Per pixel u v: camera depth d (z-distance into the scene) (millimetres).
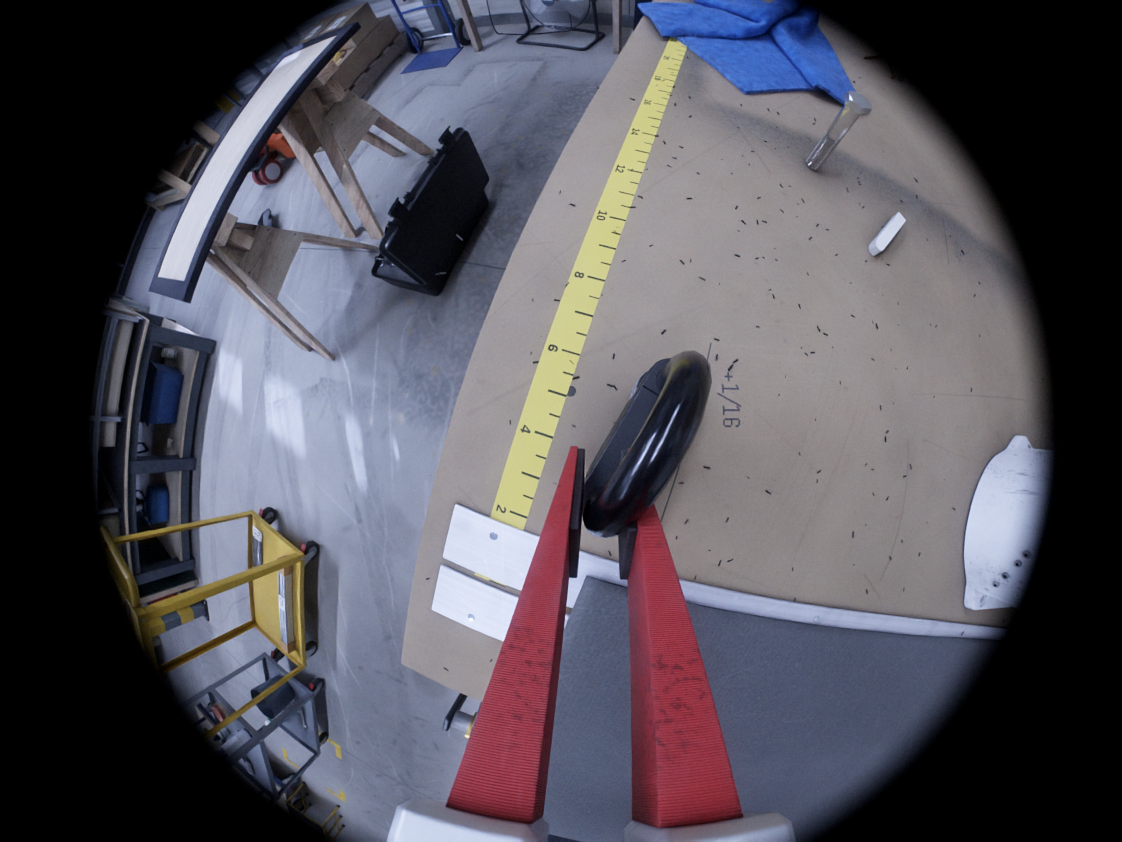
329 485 1197
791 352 183
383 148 1117
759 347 185
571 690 186
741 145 188
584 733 184
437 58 1251
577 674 185
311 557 1139
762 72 181
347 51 1009
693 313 190
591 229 197
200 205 465
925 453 167
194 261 442
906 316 171
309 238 836
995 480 141
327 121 626
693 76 193
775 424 183
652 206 194
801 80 177
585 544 193
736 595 179
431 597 202
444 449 203
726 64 186
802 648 169
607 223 196
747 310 187
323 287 1236
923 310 168
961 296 162
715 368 188
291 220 1302
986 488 146
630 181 196
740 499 184
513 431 199
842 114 120
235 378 1305
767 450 183
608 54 1137
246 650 1287
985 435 156
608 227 196
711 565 185
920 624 157
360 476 1178
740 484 185
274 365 1260
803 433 181
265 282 726
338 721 1193
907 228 170
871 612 168
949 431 163
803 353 182
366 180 1243
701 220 191
